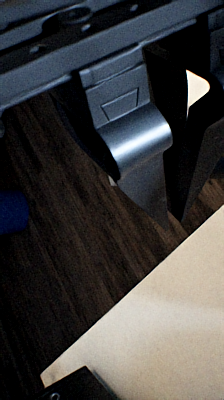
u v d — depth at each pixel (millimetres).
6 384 2754
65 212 2043
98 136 110
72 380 450
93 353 479
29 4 76
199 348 358
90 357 484
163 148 116
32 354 2434
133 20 98
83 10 107
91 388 443
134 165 113
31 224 2311
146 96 112
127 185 131
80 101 108
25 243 2383
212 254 340
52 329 2234
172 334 381
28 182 2297
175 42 127
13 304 2568
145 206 148
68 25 104
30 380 2483
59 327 2184
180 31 122
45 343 2305
